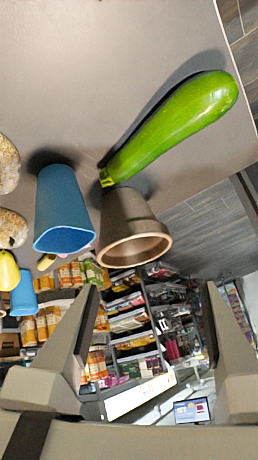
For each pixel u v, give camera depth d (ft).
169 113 0.800
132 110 0.893
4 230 1.245
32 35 0.575
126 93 0.820
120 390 15.864
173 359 9.036
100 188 1.271
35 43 0.595
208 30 0.664
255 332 21.965
